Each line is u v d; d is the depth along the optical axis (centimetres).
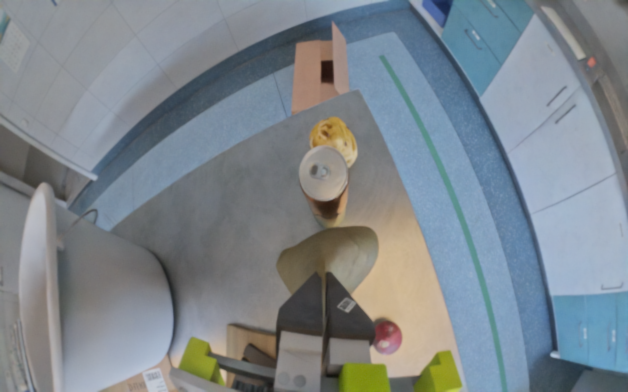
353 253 23.1
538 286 105.3
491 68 105.3
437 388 8.8
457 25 117.1
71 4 40.0
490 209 121.5
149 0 79.7
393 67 149.7
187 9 100.9
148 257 33.5
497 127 119.7
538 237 102.4
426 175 130.0
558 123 68.3
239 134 146.3
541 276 106.4
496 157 128.7
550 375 85.6
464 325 108.2
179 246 38.2
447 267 117.0
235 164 40.9
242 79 157.9
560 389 78.6
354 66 151.9
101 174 156.8
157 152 151.6
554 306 89.0
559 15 51.4
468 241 118.9
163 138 154.0
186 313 35.3
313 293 13.9
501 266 112.8
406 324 32.5
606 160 40.8
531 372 91.1
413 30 158.6
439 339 31.3
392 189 37.5
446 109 139.2
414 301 33.2
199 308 35.4
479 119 136.0
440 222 123.1
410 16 163.3
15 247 60.4
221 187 40.1
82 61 72.7
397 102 142.6
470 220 121.5
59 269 11.8
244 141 41.8
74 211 153.1
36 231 15.0
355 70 150.9
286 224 37.6
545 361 90.2
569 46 45.1
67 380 8.9
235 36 137.7
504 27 80.4
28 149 93.5
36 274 14.7
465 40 116.8
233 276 36.3
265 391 10.5
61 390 7.0
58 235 12.2
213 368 9.5
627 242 29.7
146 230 39.7
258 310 34.8
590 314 54.5
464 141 133.0
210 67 149.5
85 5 49.0
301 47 119.8
